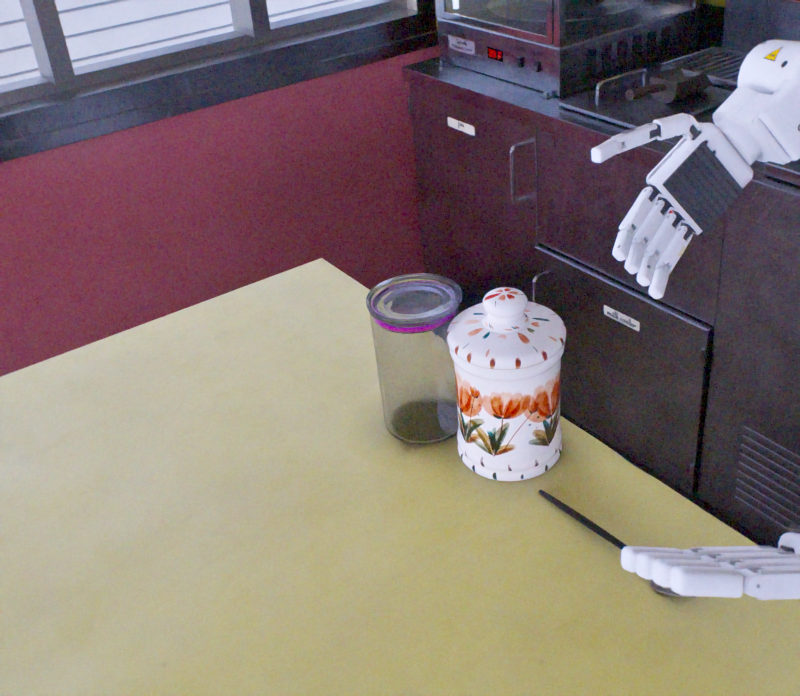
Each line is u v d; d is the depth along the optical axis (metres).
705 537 0.917
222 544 0.961
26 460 1.106
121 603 0.903
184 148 2.361
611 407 2.298
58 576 0.940
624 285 2.120
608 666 0.798
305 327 1.316
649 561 0.456
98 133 2.214
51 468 1.090
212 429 1.130
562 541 0.927
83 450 1.114
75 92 2.170
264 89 2.414
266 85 2.413
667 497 0.968
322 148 2.592
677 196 0.930
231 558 0.943
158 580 0.925
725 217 1.810
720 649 0.804
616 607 0.852
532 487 0.997
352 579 0.906
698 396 2.030
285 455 1.076
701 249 1.890
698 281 1.928
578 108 2.090
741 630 0.819
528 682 0.791
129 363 1.272
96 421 1.163
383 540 0.947
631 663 0.799
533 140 2.199
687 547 0.907
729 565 0.446
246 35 2.391
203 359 1.266
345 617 0.866
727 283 1.863
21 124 2.115
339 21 2.526
